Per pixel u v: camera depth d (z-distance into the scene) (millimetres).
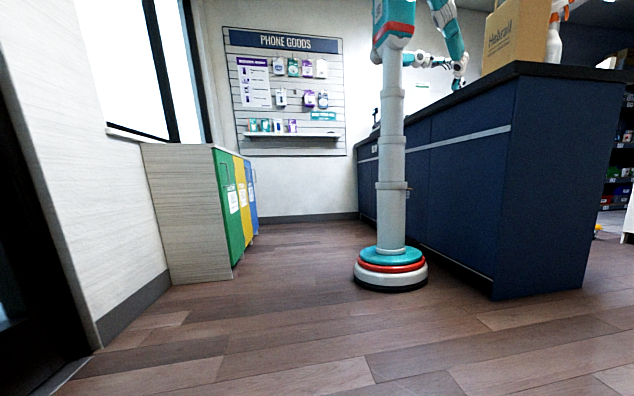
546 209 1116
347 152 3245
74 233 834
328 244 2237
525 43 968
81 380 765
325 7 2810
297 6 2748
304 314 1105
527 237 1130
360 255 1410
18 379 683
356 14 2895
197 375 774
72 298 841
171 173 1300
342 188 3342
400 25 1087
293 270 1630
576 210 1158
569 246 1203
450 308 1127
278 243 2309
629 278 1396
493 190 1107
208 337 959
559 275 1234
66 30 875
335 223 3230
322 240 2382
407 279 1279
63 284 814
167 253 1387
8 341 668
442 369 776
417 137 1713
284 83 2879
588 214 1181
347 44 2948
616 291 1251
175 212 1348
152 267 1261
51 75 802
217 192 1371
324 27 2853
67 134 841
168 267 1406
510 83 978
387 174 1273
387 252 1360
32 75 741
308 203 3287
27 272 730
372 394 693
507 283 1168
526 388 701
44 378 750
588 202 1163
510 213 1077
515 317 1045
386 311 1114
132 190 1158
